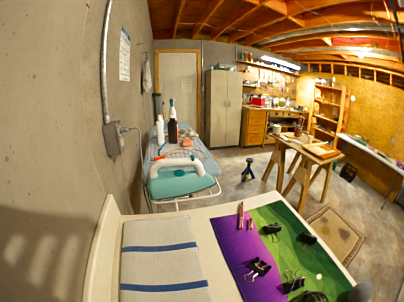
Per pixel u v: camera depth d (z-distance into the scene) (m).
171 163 0.517
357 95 1.621
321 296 0.114
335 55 1.726
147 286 0.200
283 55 2.967
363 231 0.772
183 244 0.315
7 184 0.053
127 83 0.702
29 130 0.101
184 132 1.104
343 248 0.743
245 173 2.100
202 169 0.555
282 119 3.754
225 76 2.581
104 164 0.393
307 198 1.609
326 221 1.162
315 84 2.513
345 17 0.495
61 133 0.186
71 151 0.220
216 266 0.274
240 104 2.869
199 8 1.494
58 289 0.062
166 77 2.740
